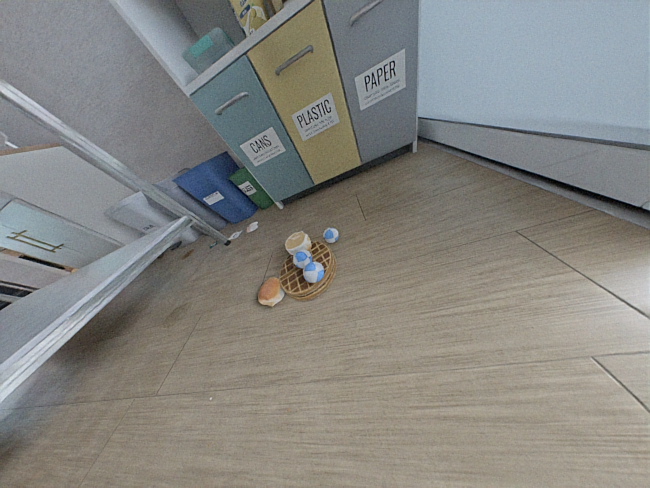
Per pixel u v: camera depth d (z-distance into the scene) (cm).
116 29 59.3
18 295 189.0
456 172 46.2
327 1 37.1
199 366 35.2
